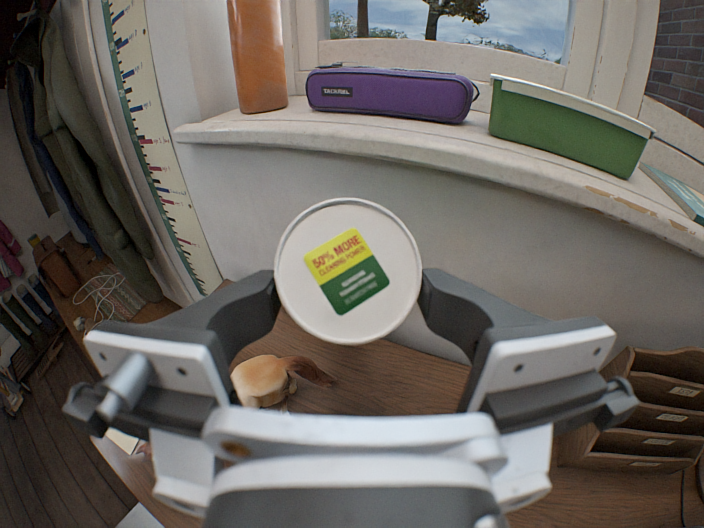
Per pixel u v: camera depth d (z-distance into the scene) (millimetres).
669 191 179
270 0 235
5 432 589
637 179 200
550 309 293
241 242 475
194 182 426
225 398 62
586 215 210
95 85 353
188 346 55
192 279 701
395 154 231
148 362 52
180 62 278
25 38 205
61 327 1217
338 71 263
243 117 317
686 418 161
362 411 347
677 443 164
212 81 321
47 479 542
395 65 365
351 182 306
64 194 675
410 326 425
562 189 184
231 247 501
